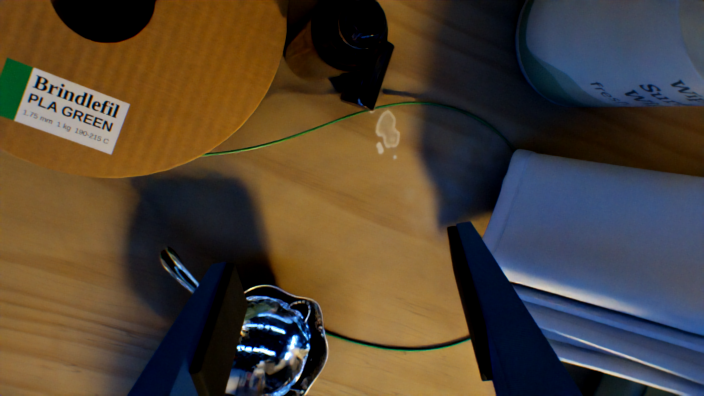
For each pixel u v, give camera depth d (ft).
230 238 1.415
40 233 1.325
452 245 0.397
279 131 1.409
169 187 1.370
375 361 1.536
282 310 1.338
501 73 1.513
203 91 1.152
